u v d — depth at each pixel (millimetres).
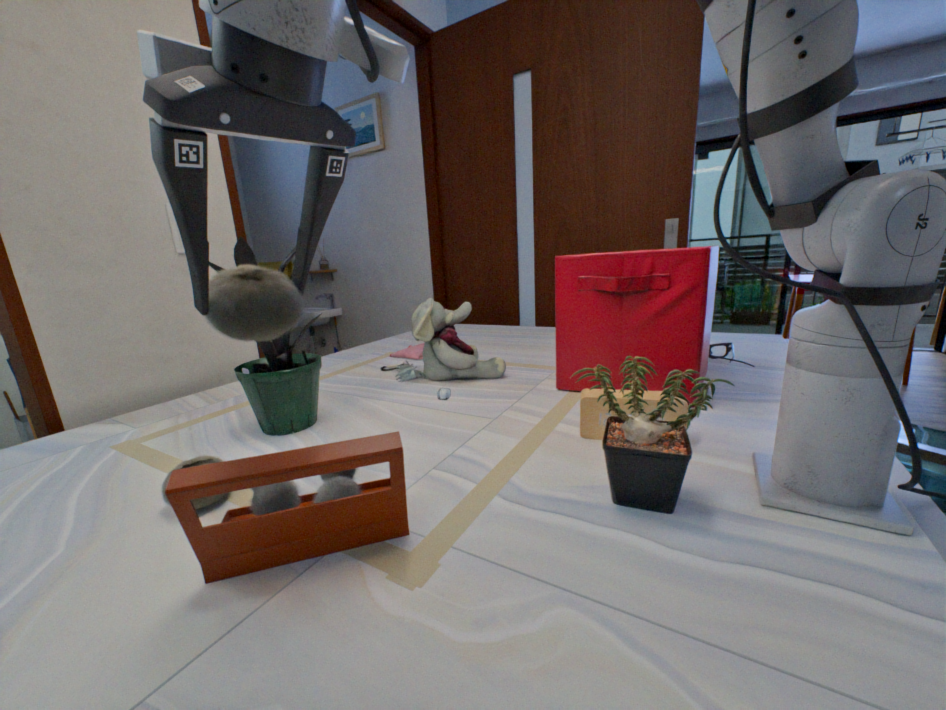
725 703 260
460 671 292
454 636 319
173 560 425
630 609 333
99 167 881
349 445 386
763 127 383
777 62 344
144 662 314
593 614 330
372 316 2457
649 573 368
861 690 263
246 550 391
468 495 507
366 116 2112
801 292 2997
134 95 922
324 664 303
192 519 355
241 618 348
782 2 323
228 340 1145
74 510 531
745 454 563
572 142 1573
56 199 828
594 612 332
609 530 428
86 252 873
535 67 1579
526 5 1543
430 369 988
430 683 285
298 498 449
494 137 1730
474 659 300
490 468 569
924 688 262
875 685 265
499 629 322
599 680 279
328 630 331
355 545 425
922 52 3070
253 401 708
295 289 349
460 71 1739
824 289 378
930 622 305
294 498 446
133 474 619
